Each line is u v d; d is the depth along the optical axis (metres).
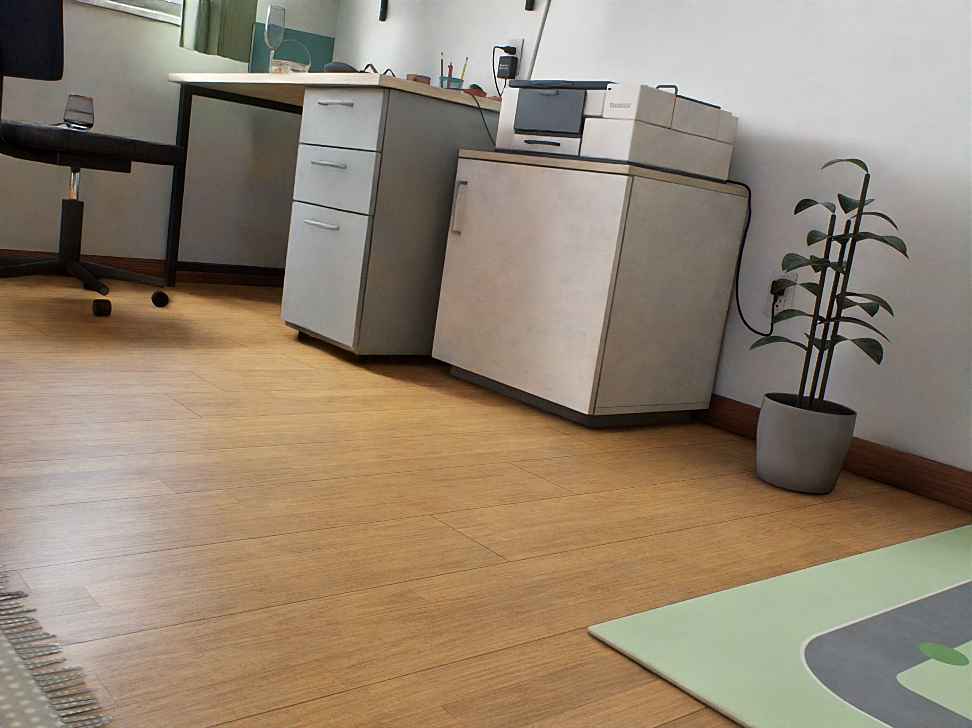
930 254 2.032
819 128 2.227
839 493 1.956
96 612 1.014
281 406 1.994
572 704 0.970
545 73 2.920
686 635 1.150
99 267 2.902
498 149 2.433
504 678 1.002
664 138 2.165
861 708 1.031
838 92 2.191
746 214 2.378
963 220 1.980
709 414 2.448
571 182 2.188
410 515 1.453
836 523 1.741
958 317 1.988
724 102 2.427
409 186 2.514
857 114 2.156
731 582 1.372
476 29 3.168
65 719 0.817
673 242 2.205
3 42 2.524
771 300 2.317
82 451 1.525
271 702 0.894
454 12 3.256
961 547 1.673
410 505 1.499
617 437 2.160
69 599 1.034
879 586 1.417
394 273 2.546
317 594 1.136
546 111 2.288
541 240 2.263
